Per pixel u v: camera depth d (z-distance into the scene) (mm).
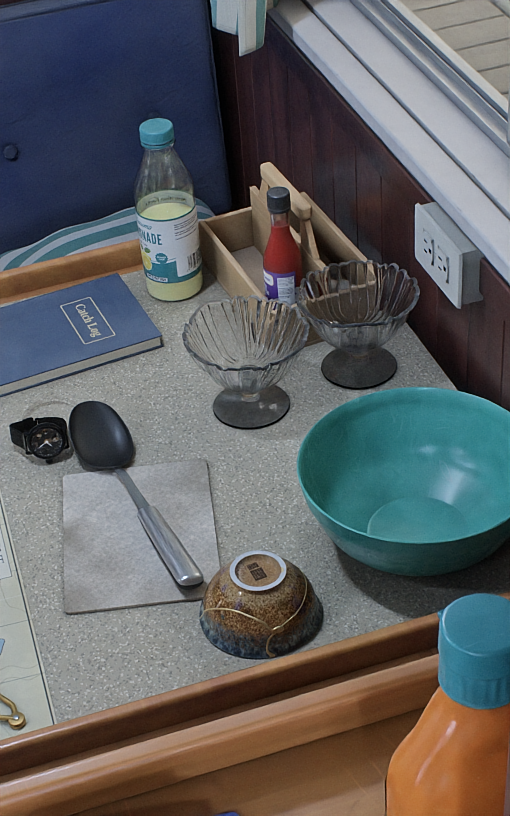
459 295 1631
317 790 678
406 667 695
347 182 1990
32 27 2281
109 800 678
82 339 1850
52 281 1974
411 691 694
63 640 1495
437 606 1484
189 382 1794
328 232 1924
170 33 2347
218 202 2522
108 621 1509
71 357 1823
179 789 685
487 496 1564
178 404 1764
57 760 1382
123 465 1690
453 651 517
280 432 1709
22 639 1500
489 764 548
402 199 1790
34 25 2281
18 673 1467
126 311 1887
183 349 1846
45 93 2331
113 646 1483
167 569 1552
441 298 1772
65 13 2290
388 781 566
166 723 1397
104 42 2323
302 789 679
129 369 1825
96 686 1445
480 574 1512
